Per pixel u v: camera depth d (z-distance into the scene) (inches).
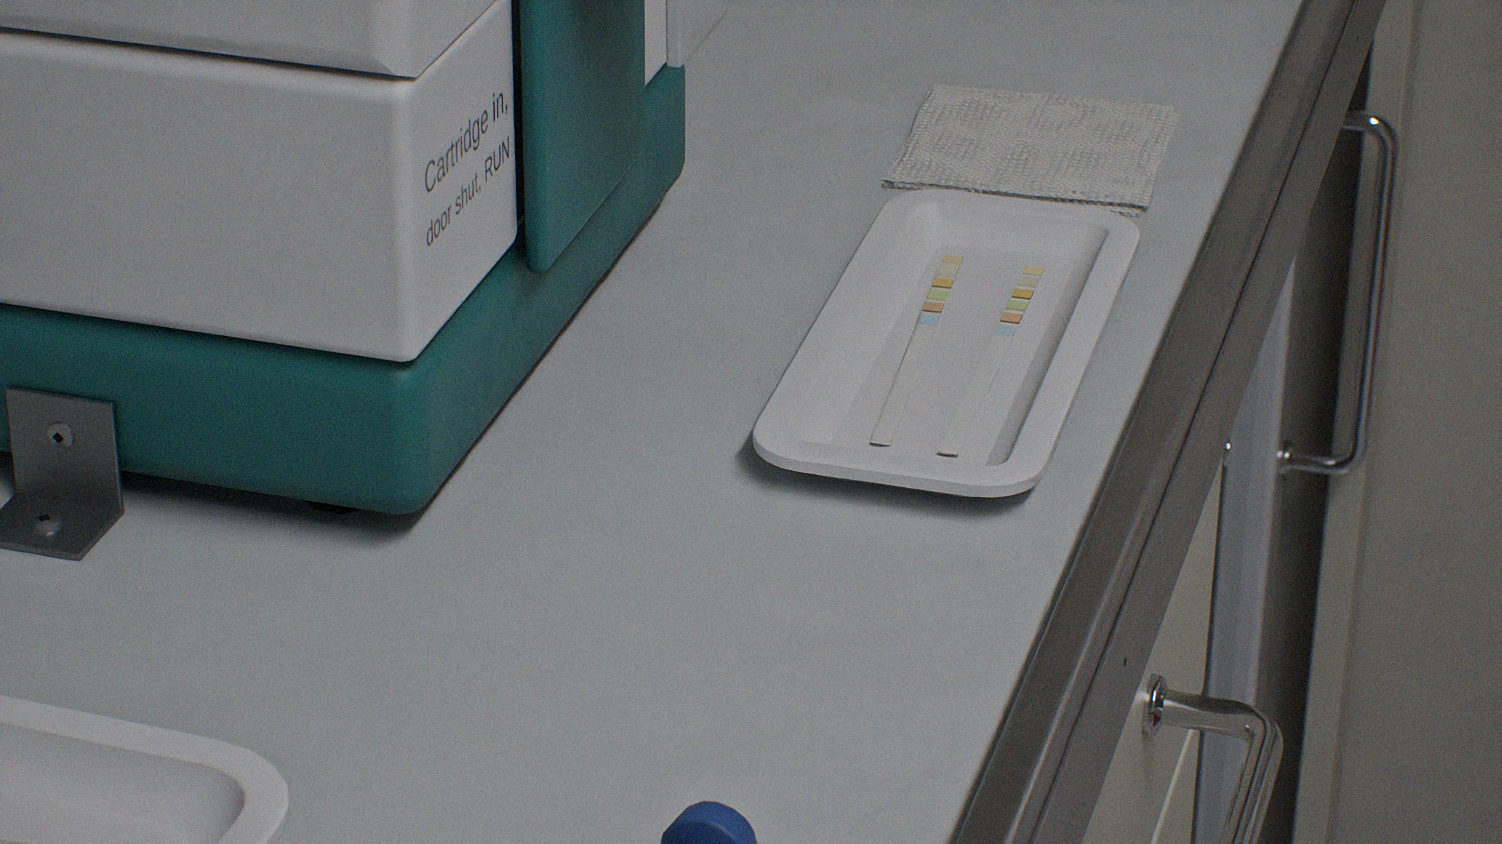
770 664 29.70
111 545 31.37
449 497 32.23
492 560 31.21
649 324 35.50
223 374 30.86
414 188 29.59
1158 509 31.87
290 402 30.79
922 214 37.15
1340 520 66.73
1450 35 64.34
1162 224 37.83
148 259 30.53
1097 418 33.78
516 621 30.28
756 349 35.02
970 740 28.68
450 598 30.61
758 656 29.81
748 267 36.73
